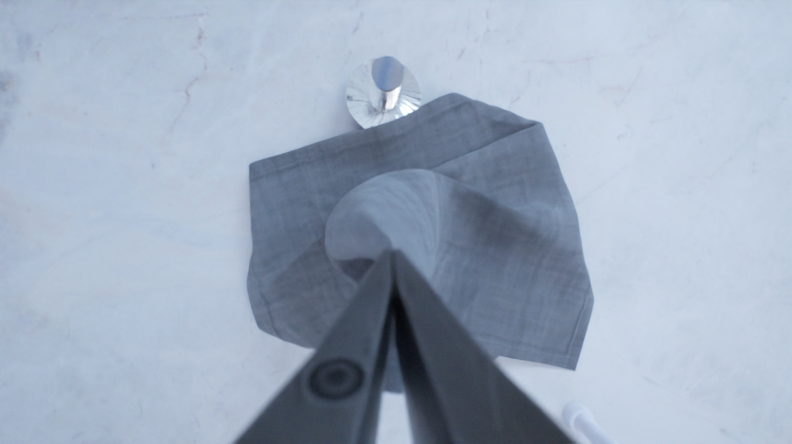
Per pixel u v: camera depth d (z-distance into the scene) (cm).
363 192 15.7
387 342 8.7
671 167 26.6
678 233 26.9
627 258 26.6
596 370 26.7
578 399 26.7
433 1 24.8
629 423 27.1
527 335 25.3
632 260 26.6
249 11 23.8
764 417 28.0
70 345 23.7
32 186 23.1
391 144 23.8
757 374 27.8
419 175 20.3
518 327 25.1
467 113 24.8
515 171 24.8
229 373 24.5
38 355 23.5
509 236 24.2
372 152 24.0
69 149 23.2
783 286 27.7
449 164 24.5
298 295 24.3
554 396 26.5
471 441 5.1
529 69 25.5
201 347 24.3
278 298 24.0
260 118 24.1
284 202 24.0
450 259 24.5
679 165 26.7
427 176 21.1
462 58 25.1
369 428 6.6
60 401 23.7
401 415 25.6
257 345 24.6
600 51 25.9
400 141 23.8
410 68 24.8
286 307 24.1
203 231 24.1
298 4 24.1
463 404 5.6
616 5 25.9
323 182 24.5
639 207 26.5
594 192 26.2
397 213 13.6
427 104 23.6
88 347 23.7
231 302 24.4
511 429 5.3
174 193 23.8
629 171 26.4
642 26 26.1
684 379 27.3
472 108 24.8
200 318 24.3
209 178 24.0
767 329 27.7
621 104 26.1
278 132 24.2
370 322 7.2
